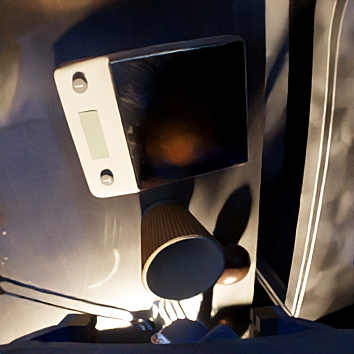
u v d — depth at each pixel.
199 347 0.081
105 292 0.441
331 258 0.544
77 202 0.362
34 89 0.291
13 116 0.296
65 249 0.387
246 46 0.334
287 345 0.077
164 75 0.290
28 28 0.263
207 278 0.345
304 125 1.375
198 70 0.298
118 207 0.381
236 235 0.465
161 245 0.289
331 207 0.475
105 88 0.289
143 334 0.513
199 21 0.307
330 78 0.374
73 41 0.281
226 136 0.341
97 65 0.278
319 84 0.402
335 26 0.341
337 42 0.344
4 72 0.274
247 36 0.328
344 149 0.426
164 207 0.367
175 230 0.303
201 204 0.418
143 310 0.483
